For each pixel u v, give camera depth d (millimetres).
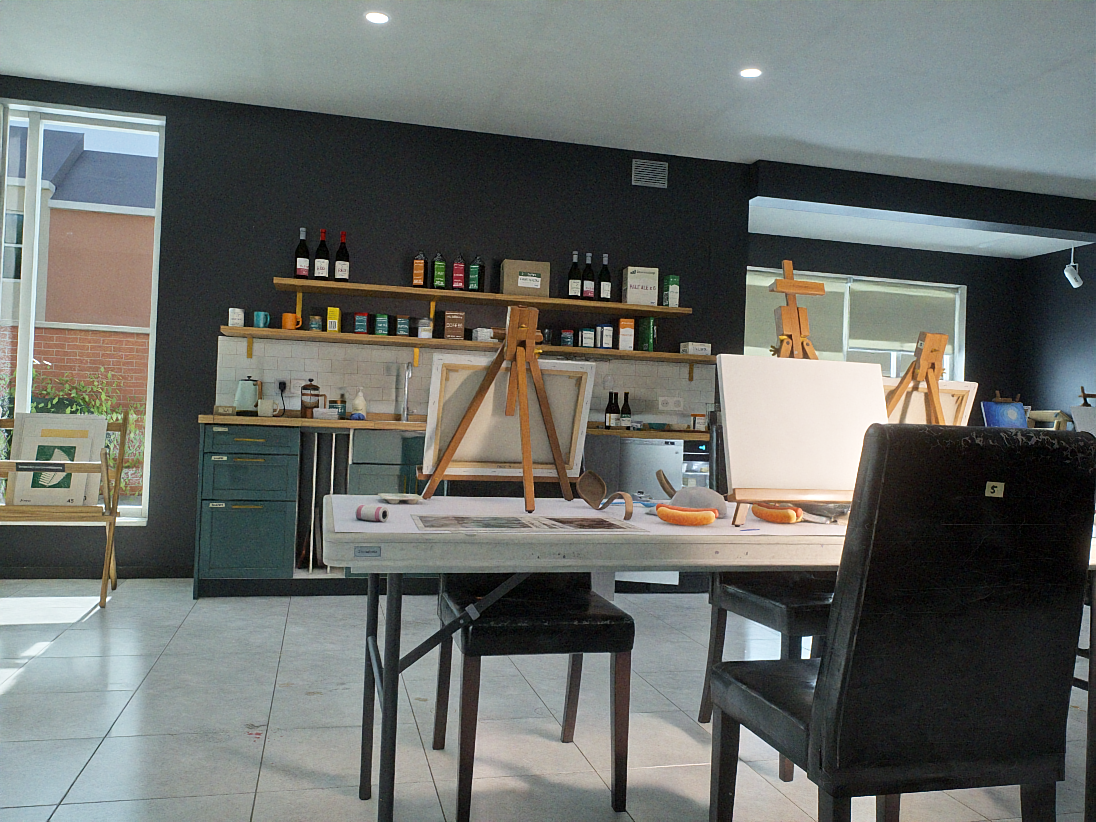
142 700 2821
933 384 2271
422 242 5231
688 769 2424
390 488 4592
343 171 5120
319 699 2898
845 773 1331
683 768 2429
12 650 3334
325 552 1505
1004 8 3553
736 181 5730
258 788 2195
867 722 1337
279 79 4606
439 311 5254
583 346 5197
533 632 2067
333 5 3750
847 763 1332
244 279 4983
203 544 4358
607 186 5517
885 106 4659
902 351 8196
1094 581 1965
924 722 1361
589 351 5179
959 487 1308
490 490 2475
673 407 5609
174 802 2099
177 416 4892
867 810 2203
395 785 2244
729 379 1872
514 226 5369
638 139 5347
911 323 8260
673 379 5613
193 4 3791
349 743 2520
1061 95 4421
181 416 4897
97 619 3869
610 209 5521
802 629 2357
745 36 3895
